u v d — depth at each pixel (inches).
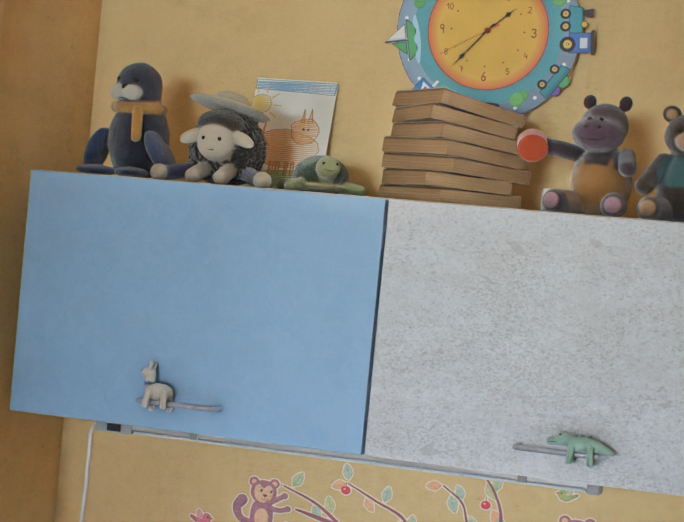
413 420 117.33
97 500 141.33
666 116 117.23
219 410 120.92
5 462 134.73
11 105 130.57
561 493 130.20
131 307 123.36
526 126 131.03
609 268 113.48
